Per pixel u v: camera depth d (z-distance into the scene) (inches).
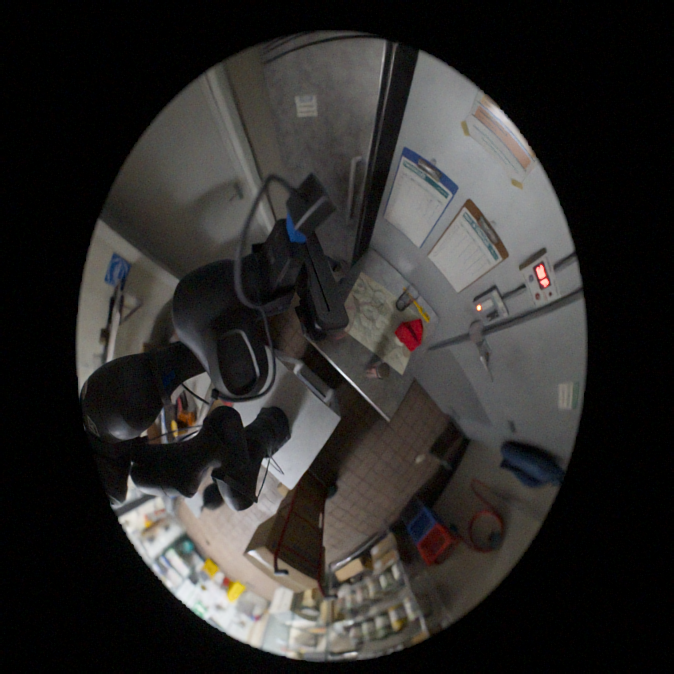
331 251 44.13
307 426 23.03
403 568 20.43
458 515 27.15
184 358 6.63
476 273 13.51
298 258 5.56
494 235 7.60
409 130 6.72
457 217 11.00
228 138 11.90
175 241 18.77
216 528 42.32
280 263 5.73
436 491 47.86
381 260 28.92
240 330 5.67
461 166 5.88
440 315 26.80
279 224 5.43
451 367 31.60
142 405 2.66
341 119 9.77
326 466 53.42
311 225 4.62
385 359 25.90
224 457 8.40
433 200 12.16
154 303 17.43
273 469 21.71
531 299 5.57
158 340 22.18
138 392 2.52
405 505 48.48
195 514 42.04
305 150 17.81
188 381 24.52
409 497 49.63
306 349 60.40
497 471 22.48
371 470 52.91
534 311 5.82
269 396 23.70
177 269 22.86
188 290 4.02
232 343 5.54
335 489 46.64
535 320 5.61
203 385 24.50
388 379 25.44
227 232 33.69
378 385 25.31
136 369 2.62
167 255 18.32
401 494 50.21
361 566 32.09
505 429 20.48
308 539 24.01
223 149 13.93
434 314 27.26
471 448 44.31
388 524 47.23
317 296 9.05
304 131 13.72
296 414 23.31
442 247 16.30
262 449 13.87
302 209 4.12
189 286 4.04
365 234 35.25
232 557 37.37
